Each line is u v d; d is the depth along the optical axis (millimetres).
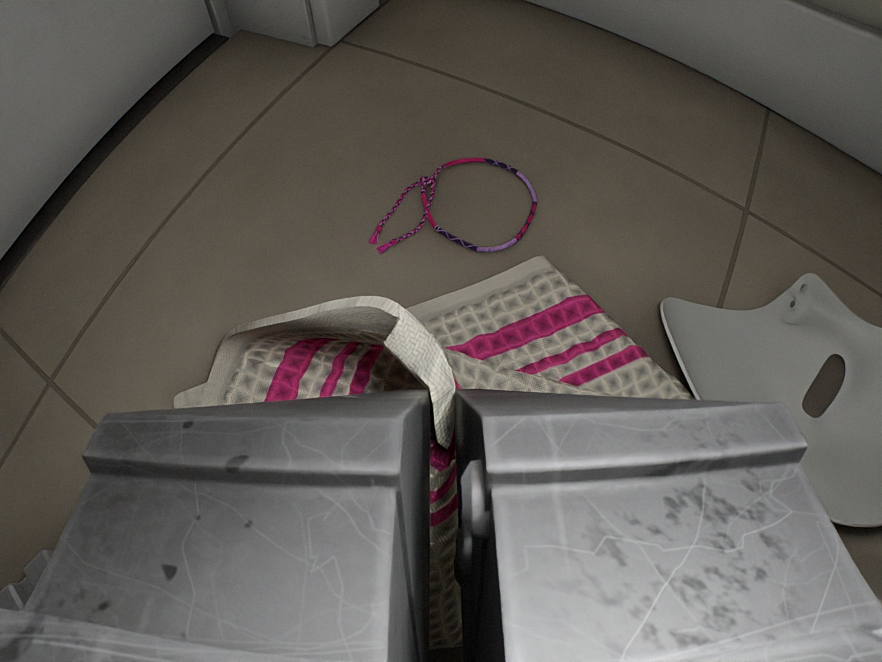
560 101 340
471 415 55
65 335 275
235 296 284
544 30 373
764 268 291
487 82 347
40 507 235
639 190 311
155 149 329
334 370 246
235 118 337
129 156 328
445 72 351
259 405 58
